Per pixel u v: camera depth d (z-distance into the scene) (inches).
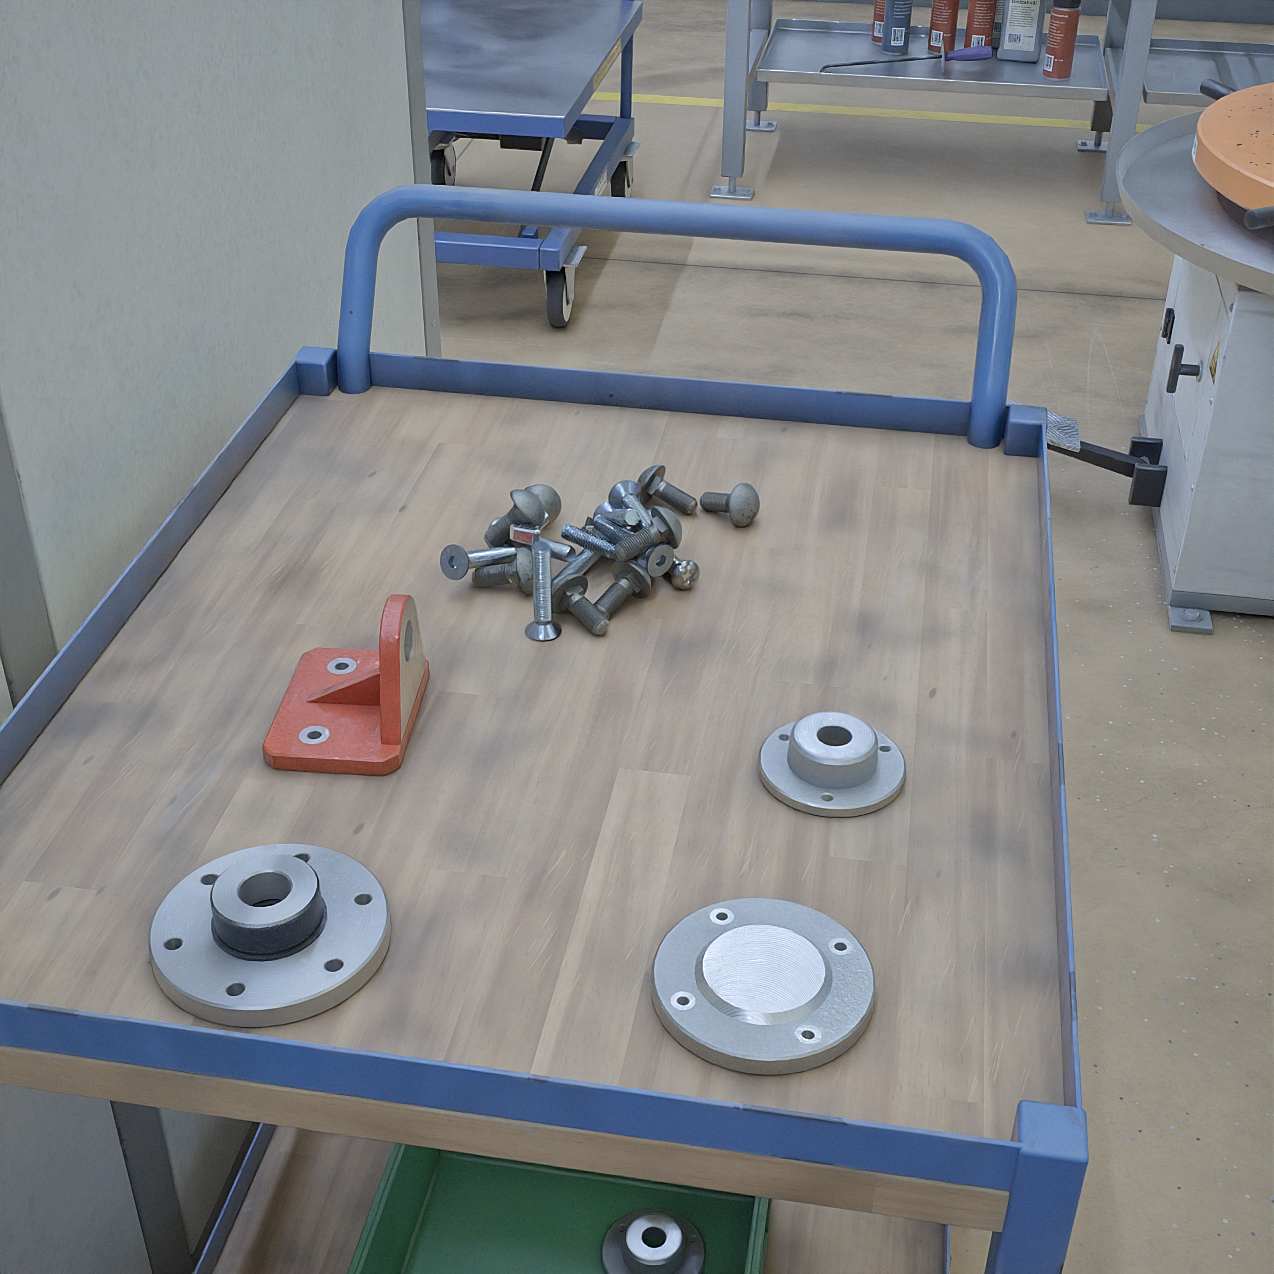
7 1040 31.87
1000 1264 30.41
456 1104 30.66
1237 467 96.05
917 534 47.74
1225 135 97.01
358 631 43.54
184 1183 58.97
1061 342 133.85
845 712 40.83
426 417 53.46
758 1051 31.39
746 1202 56.90
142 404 49.41
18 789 38.22
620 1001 33.03
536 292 141.33
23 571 43.50
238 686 41.53
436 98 126.19
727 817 37.59
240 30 53.60
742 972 32.83
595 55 135.87
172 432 51.65
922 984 33.46
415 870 36.09
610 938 34.46
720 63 197.00
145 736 39.86
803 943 33.49
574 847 36.74
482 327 135.44
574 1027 32.47
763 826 37.35
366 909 34.31
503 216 53.49
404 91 70.90
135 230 47.83
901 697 41.34
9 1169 46.14
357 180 66.17
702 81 191.07
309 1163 58.68
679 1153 30.35
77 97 43.81
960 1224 30.11
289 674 41.96
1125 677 96.42
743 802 38.02
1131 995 76.17
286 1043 30.55
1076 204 159.42
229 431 56.06
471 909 35.12
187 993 32.39
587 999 33.07
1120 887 82.01
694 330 135.25
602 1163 30.87
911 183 163.86
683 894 35.54
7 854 36.42
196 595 44.88
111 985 33.29
